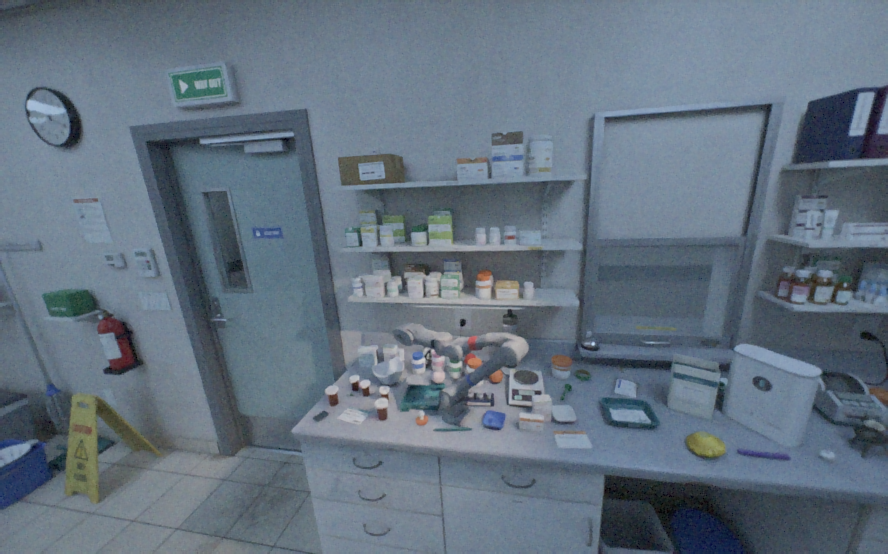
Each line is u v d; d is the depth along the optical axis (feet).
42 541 5.502
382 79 4.535
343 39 4.488
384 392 4.152
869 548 2.979
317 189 5.104
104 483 6.595
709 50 3.804
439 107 4.499
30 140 5.888
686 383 3.713
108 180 5.815
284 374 6.682
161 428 7.356
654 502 5.527
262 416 7.108
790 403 3.168
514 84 4.259
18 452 6.578
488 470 3.524
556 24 4.003
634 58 3.953
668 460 3.166
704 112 3.971
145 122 5.375
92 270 6.457
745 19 3.673
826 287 3.719
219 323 6.602
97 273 6.455
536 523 3.599
